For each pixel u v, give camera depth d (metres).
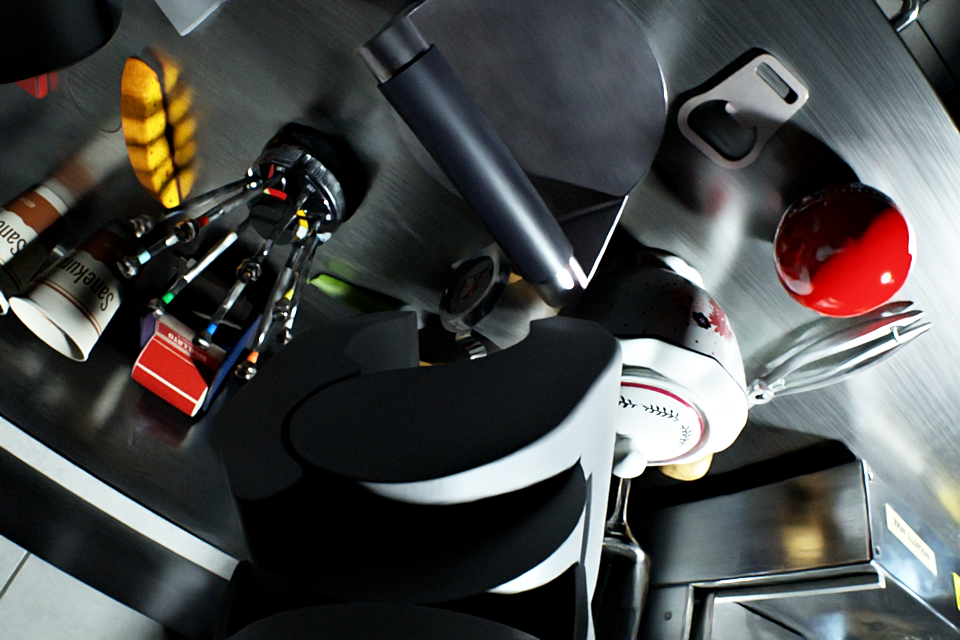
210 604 0.518
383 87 0.197
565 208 0.307
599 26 0.222
